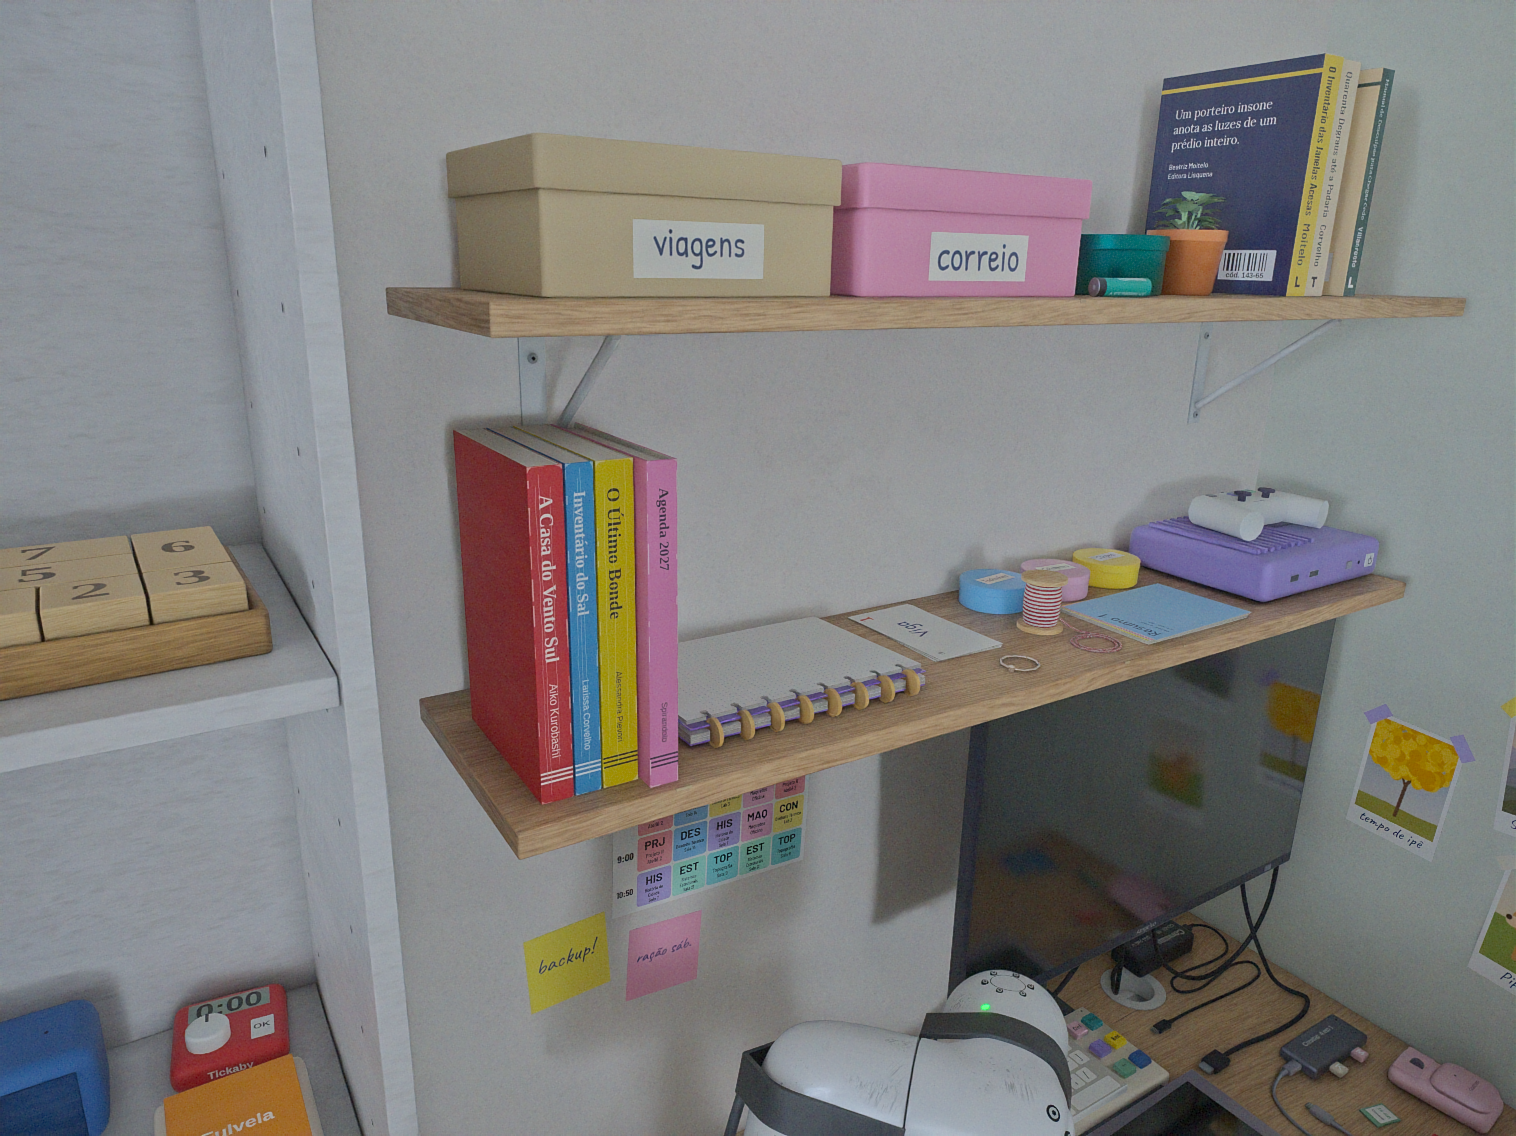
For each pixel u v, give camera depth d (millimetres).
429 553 742
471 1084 879
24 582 461
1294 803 1188
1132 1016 1246
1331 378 1190
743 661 809
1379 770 1204
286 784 708
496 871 839
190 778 673
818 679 770
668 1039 989
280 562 587
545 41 695
